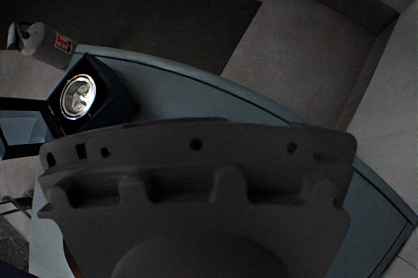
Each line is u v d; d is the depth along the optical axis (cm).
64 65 81.7
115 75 24.5
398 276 26.3
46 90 123.4
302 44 76.7
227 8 76.7
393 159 37.0
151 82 24.7
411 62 31.0
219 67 95.2
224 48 89.4
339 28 64.3
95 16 91.5
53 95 22.6
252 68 91.4
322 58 76.9
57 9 90.7
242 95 22.9
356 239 25.3
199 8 80.0
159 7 83.5
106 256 5.4
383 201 22.2
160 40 94.3
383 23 47.2
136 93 25.8
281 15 71.3
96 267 5.7
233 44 87.2
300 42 76.5
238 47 87.6
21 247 106.2
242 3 72.9
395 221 22.4
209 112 24.7
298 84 88.3
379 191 22.3
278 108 22.3
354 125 66.2
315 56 77.7
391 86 41.9
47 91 123.6
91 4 86.9
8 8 91.8
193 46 92.6
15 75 122.7
